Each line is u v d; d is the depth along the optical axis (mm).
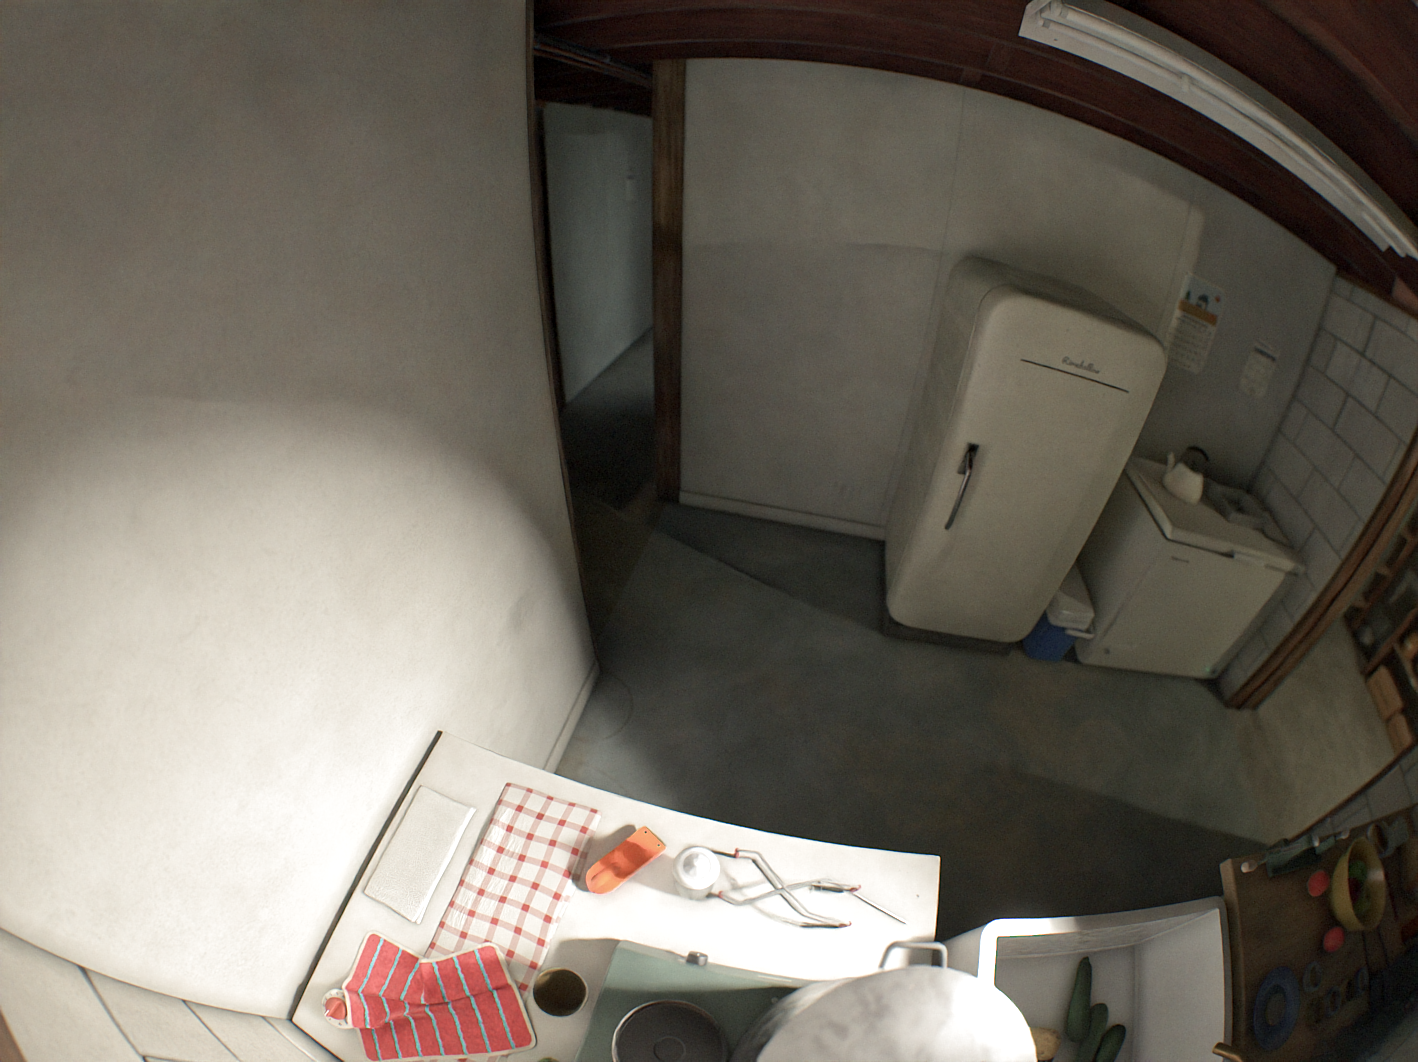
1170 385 1654
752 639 2122
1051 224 1486
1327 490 1130
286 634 566
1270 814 1119
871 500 2509
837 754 1708
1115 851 1256
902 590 1916
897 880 740
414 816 788
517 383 1078
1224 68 305
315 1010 448
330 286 536
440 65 549
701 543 2579
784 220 1809
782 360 2190
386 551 767
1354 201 310
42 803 161
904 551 1911
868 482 2451
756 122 1583
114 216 209
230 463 448
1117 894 1124
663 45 1473
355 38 383
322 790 629
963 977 373
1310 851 416
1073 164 1305
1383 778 504
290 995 450
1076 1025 493
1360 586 970
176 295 319
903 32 1010
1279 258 1065
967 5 684
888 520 2374
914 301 1868
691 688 1930
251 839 467
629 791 1592
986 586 1779
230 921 387
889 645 2095
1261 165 738
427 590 893
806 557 2517
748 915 707
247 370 445
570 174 2904
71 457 235
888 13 761
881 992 373
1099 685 1855
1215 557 1389
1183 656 1716
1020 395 1322
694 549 2544
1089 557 2010
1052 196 1417
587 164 3066
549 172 2671
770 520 2733
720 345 2220
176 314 327
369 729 751
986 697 1865
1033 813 1448
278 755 543
